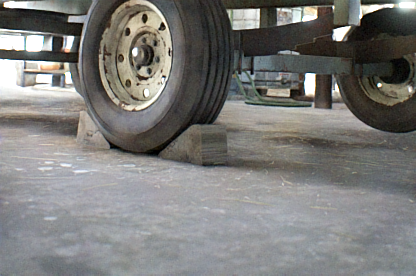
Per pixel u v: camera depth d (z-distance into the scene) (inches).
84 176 71.04
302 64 117.15
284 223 53.10
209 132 84.35
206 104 85.61
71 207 55.61
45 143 98.04
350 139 123.62
